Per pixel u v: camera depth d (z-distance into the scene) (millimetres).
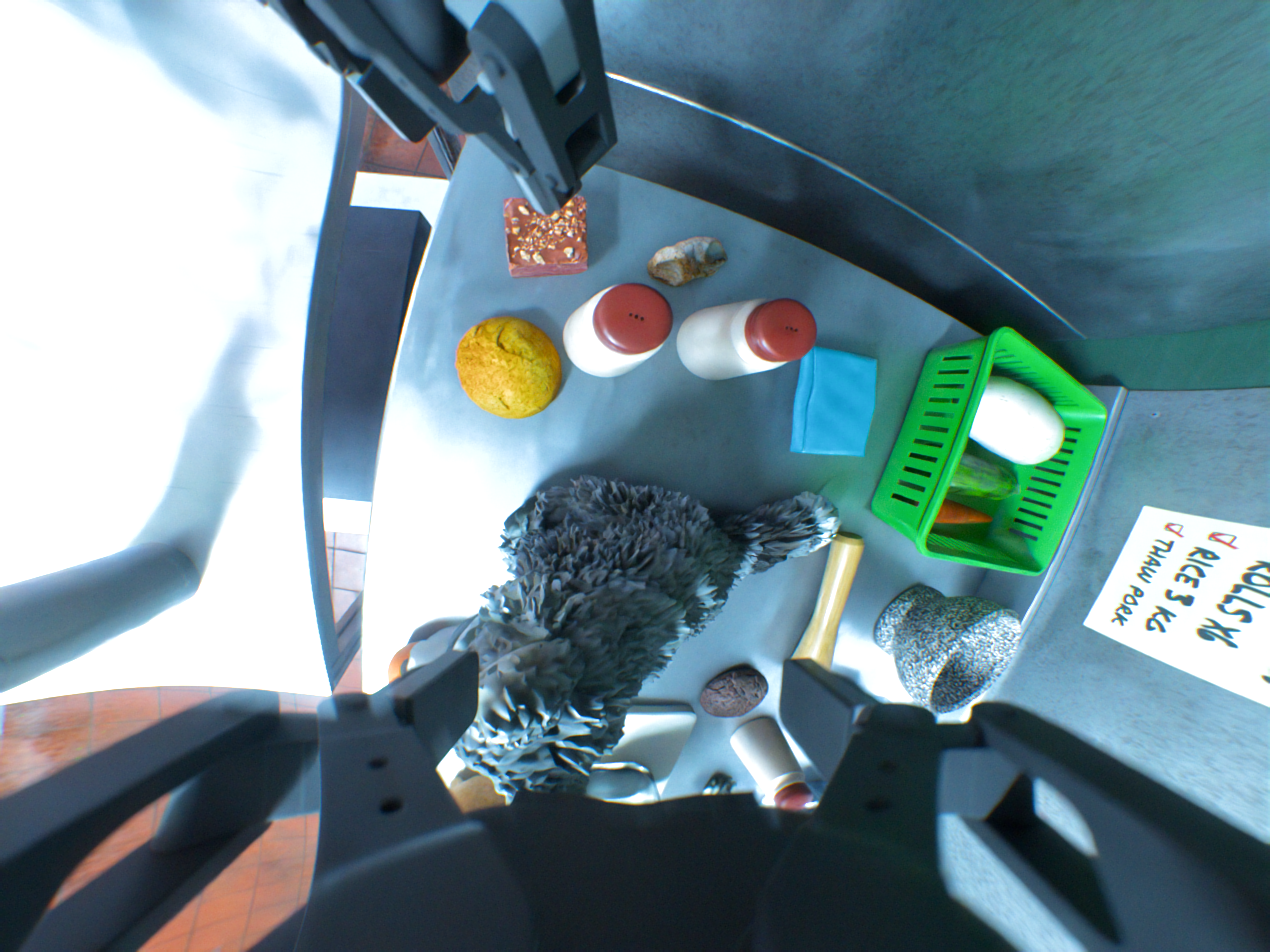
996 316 445
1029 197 228
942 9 147
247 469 372
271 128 296
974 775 55
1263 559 264
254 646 419
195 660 404
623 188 268
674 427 325
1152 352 339
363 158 845
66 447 322
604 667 173
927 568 439
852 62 175
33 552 339
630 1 171
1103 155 187
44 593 273
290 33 284
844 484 377
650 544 241
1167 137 176
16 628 254
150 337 315
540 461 308
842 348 341
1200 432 300
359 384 795
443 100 84
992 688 427
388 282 755
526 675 134
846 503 384
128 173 284
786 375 335
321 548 450
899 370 360
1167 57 153
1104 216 223
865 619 435
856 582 415
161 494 352
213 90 283
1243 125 171
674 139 294
